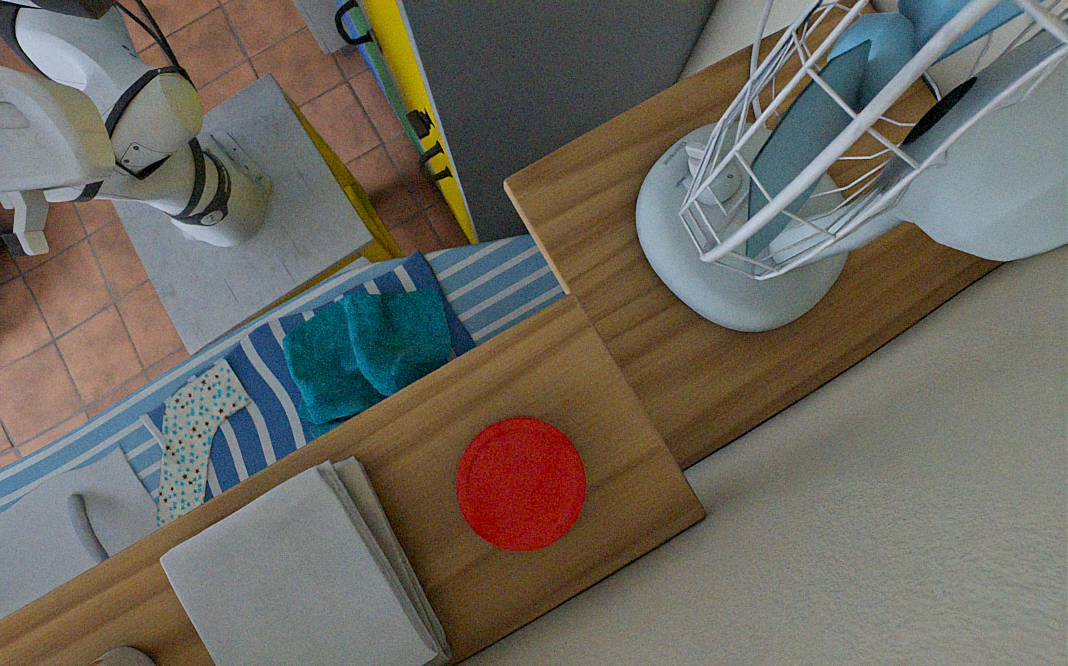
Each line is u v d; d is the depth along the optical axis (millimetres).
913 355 424
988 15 208
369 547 328
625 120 512
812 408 451
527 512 321
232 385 853
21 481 841
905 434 309
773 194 255
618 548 360
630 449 366
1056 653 152
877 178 294
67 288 1751
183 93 678
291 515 323
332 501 324
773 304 462
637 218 493
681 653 237
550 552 360
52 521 835
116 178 703
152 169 738
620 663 256
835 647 185
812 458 358
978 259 501
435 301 863
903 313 496
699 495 410
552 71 705
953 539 201
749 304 462
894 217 322
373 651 318
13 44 683
